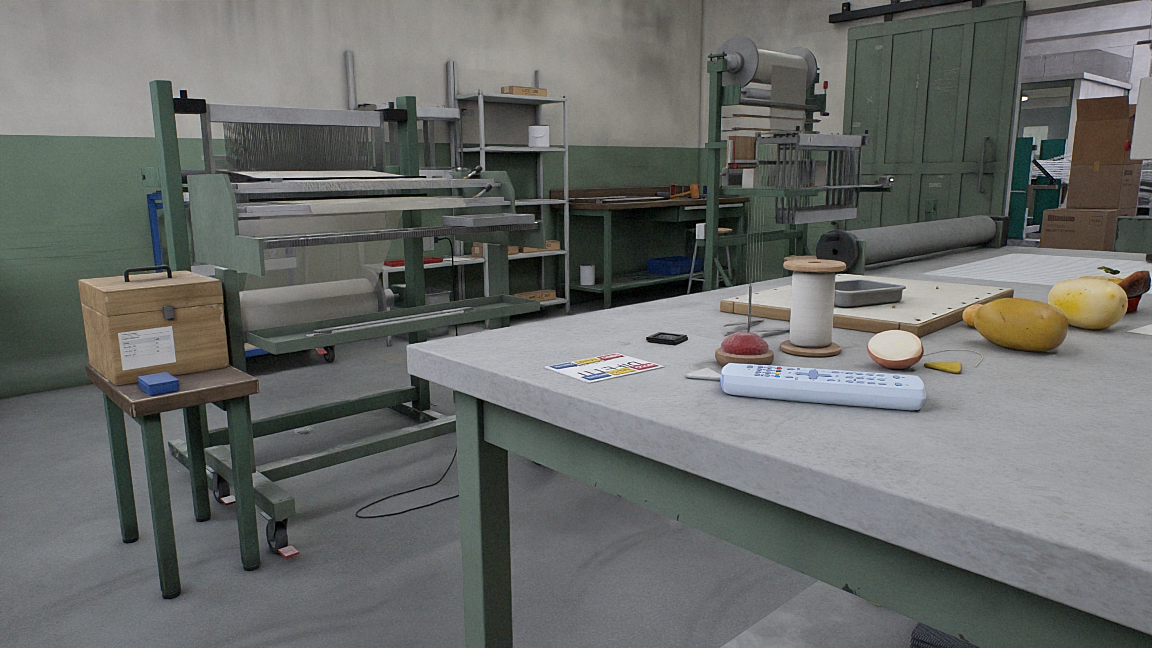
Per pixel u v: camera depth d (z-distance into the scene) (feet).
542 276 19.966
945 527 1.660
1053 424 2.173
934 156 18.294
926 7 18.070
